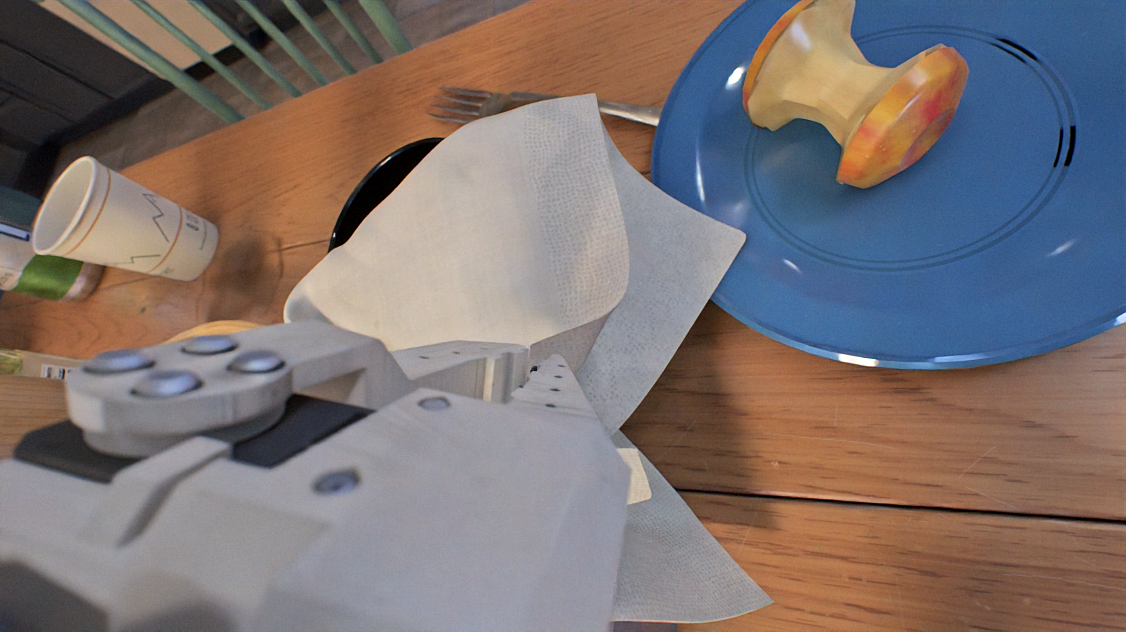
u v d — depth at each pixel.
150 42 2.123
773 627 0.174
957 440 0.166
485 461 0.054
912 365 0.160
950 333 0.161
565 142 0.164
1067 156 0.171
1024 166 0.176
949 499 0.163
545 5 0.324
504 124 0.167
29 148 2.940
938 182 0.186
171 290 0.435
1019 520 0.154
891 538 0.166
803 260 0.199
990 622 0.150
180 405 0.052
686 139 0.227
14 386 0.180
